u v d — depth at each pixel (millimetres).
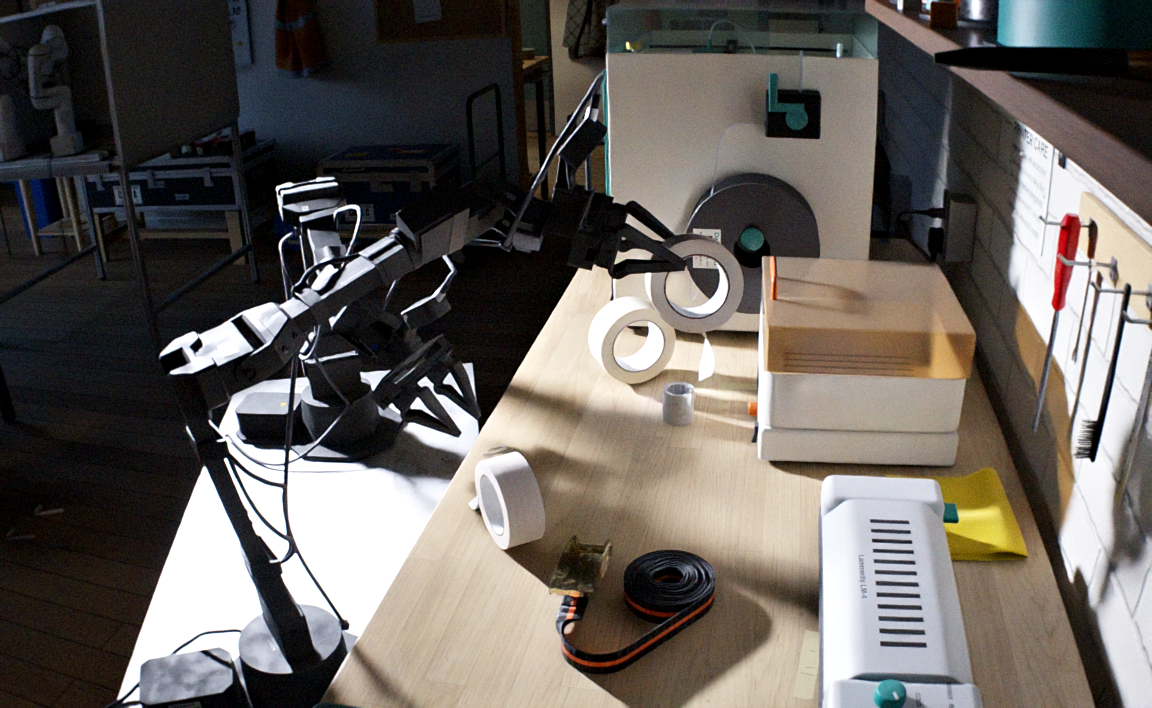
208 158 4619
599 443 1188
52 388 3497
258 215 5323
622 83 1344
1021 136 1142
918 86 2046
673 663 811
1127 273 741
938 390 1035
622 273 917
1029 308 1113
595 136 891
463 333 3829
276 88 4967
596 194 1007
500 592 920
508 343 3715
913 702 647
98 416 3255
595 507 1054
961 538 928
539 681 799
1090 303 874
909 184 2160
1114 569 746
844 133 1297
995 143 1306
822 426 1082
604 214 954
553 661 823
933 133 1856
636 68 1330
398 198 4446
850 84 1266
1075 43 425
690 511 1037
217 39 3945
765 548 963
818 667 790
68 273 4922
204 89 3888
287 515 917
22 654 2033
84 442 3070
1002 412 1226
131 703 987
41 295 4596
